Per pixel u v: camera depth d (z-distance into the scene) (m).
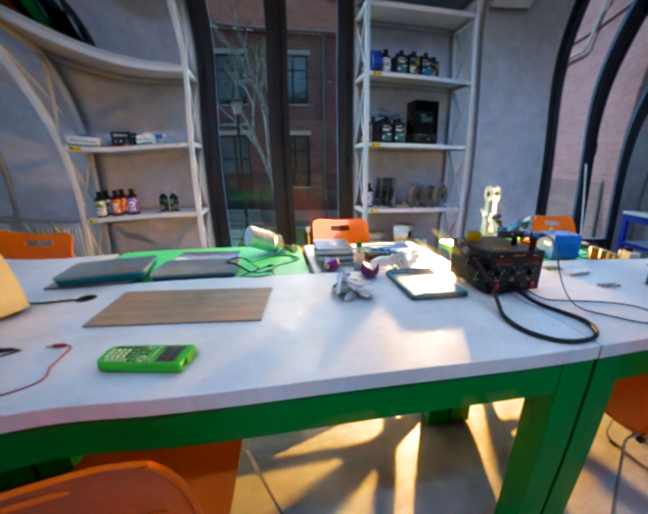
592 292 1.187
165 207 2.986
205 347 0.795
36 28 2.325
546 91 3.577
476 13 2.771
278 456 1.502
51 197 2.953
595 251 1.662
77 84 2.727
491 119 3.533
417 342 0.827
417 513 1.256
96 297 1.091
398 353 0.777
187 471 0.849
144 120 2.896
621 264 1.583
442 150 3.562
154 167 3.069
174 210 2.966
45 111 2.439
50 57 2.647
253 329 0.885
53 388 0.628
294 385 0.669
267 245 1.678
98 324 0.892
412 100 3.348
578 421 0.918
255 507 1.268
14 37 2.517
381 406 0.745
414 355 0.769
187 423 0.655
